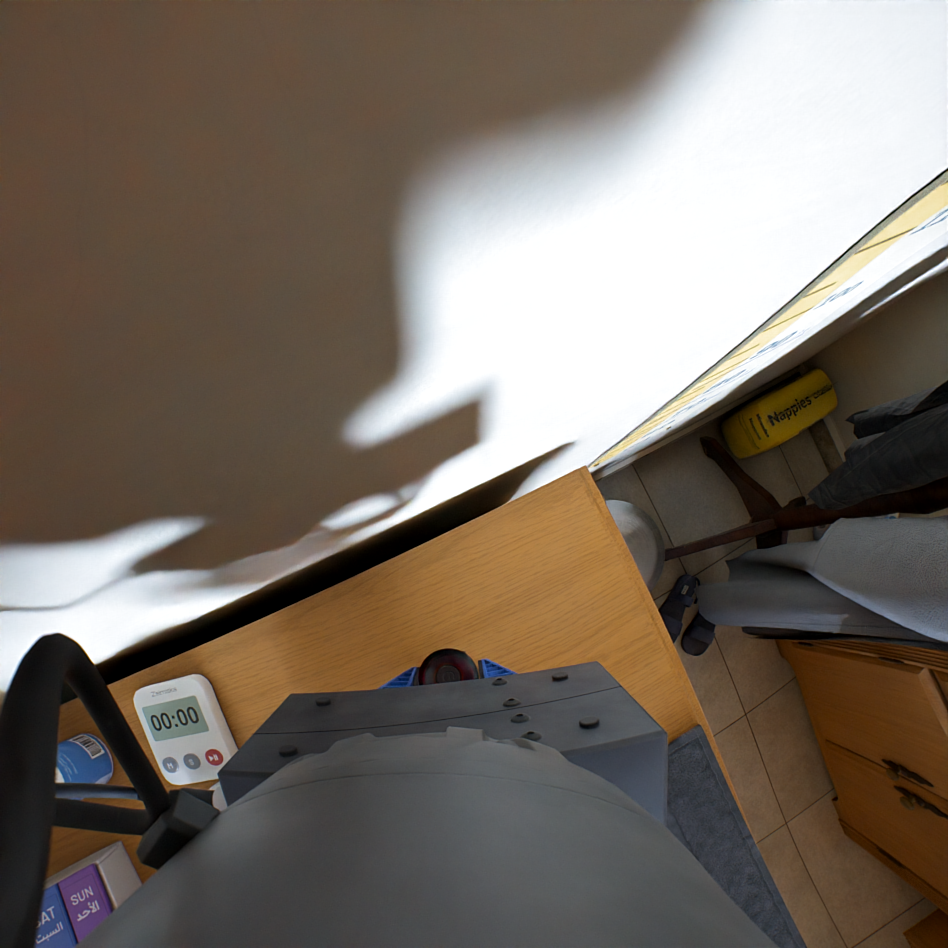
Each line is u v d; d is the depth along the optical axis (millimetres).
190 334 62
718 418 1306
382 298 80
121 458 82
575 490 359
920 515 979
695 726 329
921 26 58
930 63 69
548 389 191
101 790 117
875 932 1046
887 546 513
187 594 239
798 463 1288
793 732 1154
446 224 68
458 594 346
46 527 87
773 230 124
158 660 584
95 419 66
